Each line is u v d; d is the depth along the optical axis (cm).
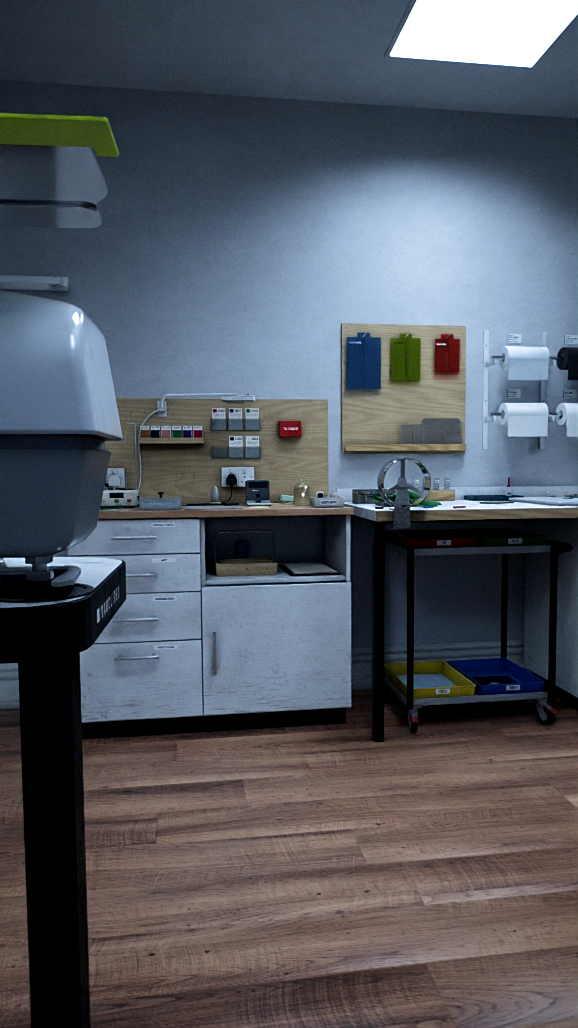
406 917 167.2
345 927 163.7
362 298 327.0
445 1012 138.0
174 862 191.3
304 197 320.0
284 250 320.4
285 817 215.4
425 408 333.5
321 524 328.7
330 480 330.7
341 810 219.5
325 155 320.1
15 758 260.9
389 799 226.5
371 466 333.1
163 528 271.7
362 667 337.3
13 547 35.5
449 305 333.1
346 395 327.6
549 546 285.5
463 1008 139.0
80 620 36.4
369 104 321.3
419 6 251.4
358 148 322.0
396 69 293.1
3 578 41.2
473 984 145.4
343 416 328.1
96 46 275.5
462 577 343.4
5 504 34.9
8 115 30.5
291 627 281.7
